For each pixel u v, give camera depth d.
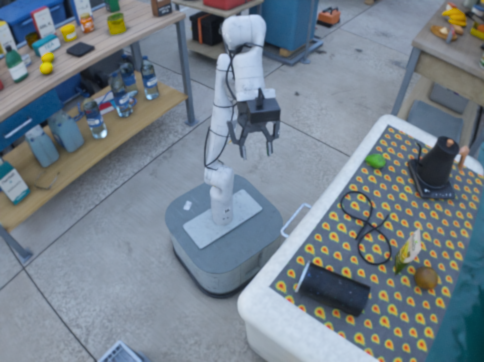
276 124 0.828
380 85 2.761
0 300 1.506
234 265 1.366
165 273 1.656
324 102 2.568
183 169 2.111
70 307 1.516
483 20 1.871
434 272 0.916
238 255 1.396
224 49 2.849
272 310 0.936
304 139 2.287
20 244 1.739
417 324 0.883
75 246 1.745
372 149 1.361
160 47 3.191
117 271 1.657
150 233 1.809
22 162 1.811
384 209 1.161
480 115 2.507
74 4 1.620
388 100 2.616
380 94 2.668
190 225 1.481
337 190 1.221
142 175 2.081
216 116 1.123
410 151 1.357
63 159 1.819
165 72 2.865
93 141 1.911
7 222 1.530
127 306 1.536
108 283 1.611
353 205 1.175
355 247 1.064
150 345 1.416
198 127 2.369
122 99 1.940
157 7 1.685
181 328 1.474
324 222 1.130
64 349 1.374
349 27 3.563
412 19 3.924
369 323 0.897
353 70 2.908
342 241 1.080
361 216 1.143
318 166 2.125
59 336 1.414
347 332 0.884
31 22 1.936
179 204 1.567
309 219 1.146
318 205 1.185
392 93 2.687
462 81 1.544
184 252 1.455
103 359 1.100
